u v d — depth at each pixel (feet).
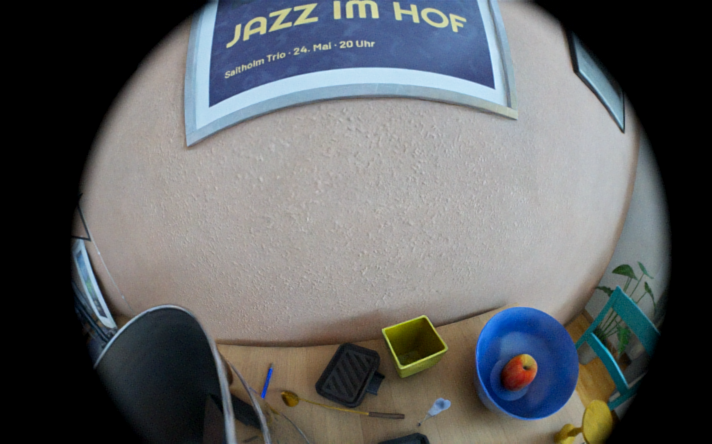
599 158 0.833
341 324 1.345
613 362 0.597
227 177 0.729
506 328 1.088
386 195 0.916
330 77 0.561
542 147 0.817
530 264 1.367
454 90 0.630
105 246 0.559
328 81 0.571
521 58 0.468
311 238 0.976
